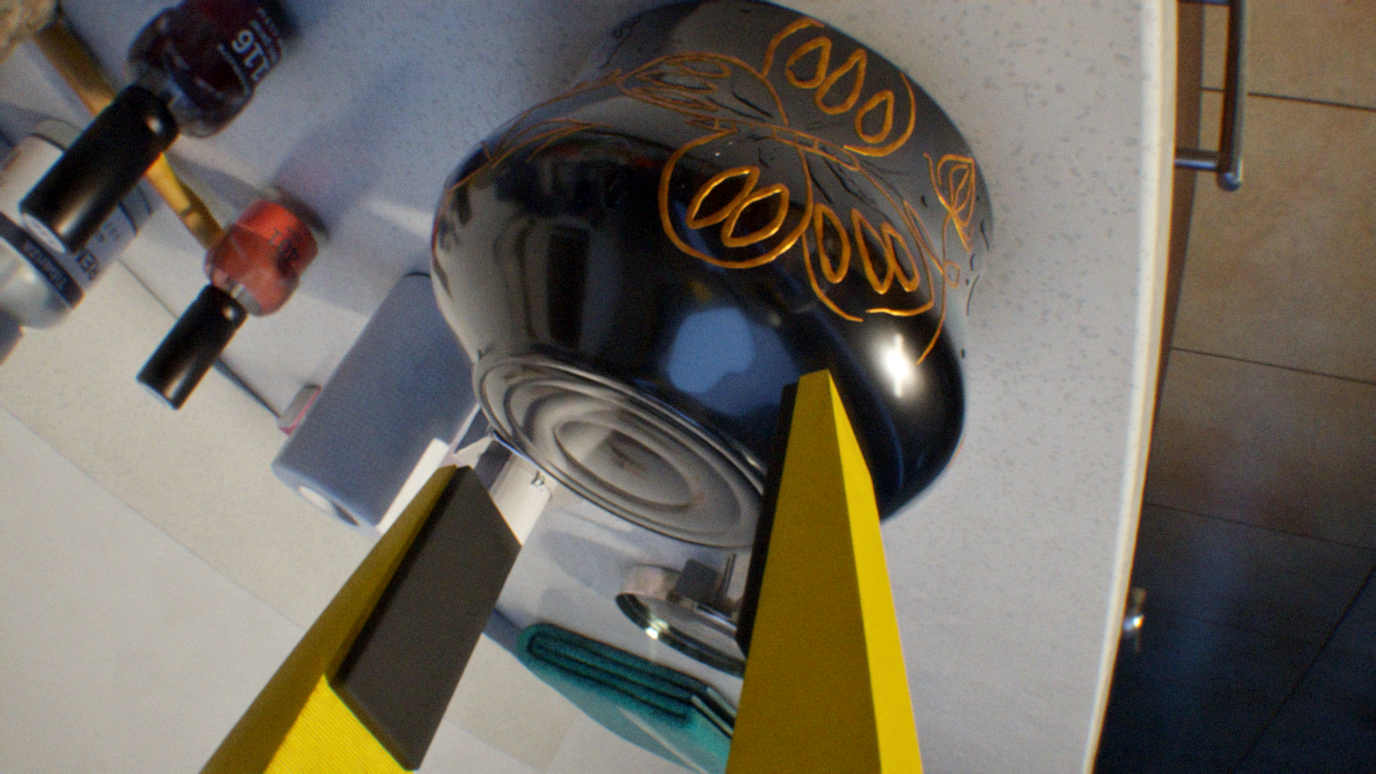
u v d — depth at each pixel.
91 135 0.177
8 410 0.404
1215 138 1.086
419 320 0.279
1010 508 0.246
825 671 0.056
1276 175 1.078
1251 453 1.544
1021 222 0.161
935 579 0.307
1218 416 1.512
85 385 0.440
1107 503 0.222
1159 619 2.228
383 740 0.080
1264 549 1.762
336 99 0.227
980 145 0.151
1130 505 0.221
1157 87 0.126
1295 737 2.461
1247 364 1.377
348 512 0.264
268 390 0.515
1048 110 0.138
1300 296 1.212
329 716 0.076
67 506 0.454
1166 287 0.642
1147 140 0.134
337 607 0.086
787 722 0.053
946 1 0.131
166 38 0.182
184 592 0.528
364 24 0.196
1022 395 0.202
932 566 0.300
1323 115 0.972
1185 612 2.136
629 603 0.484
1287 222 1.126
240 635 0.569
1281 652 2.077
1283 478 1.553
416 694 0.085
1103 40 0.123
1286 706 2.314
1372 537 1.551
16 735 0.432
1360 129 0.956
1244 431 1.508
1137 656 2.472
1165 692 2.599
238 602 0.565
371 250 0.293
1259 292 1.249
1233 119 0.346
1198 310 1.341
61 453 0.433
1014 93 0.139
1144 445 0.228
